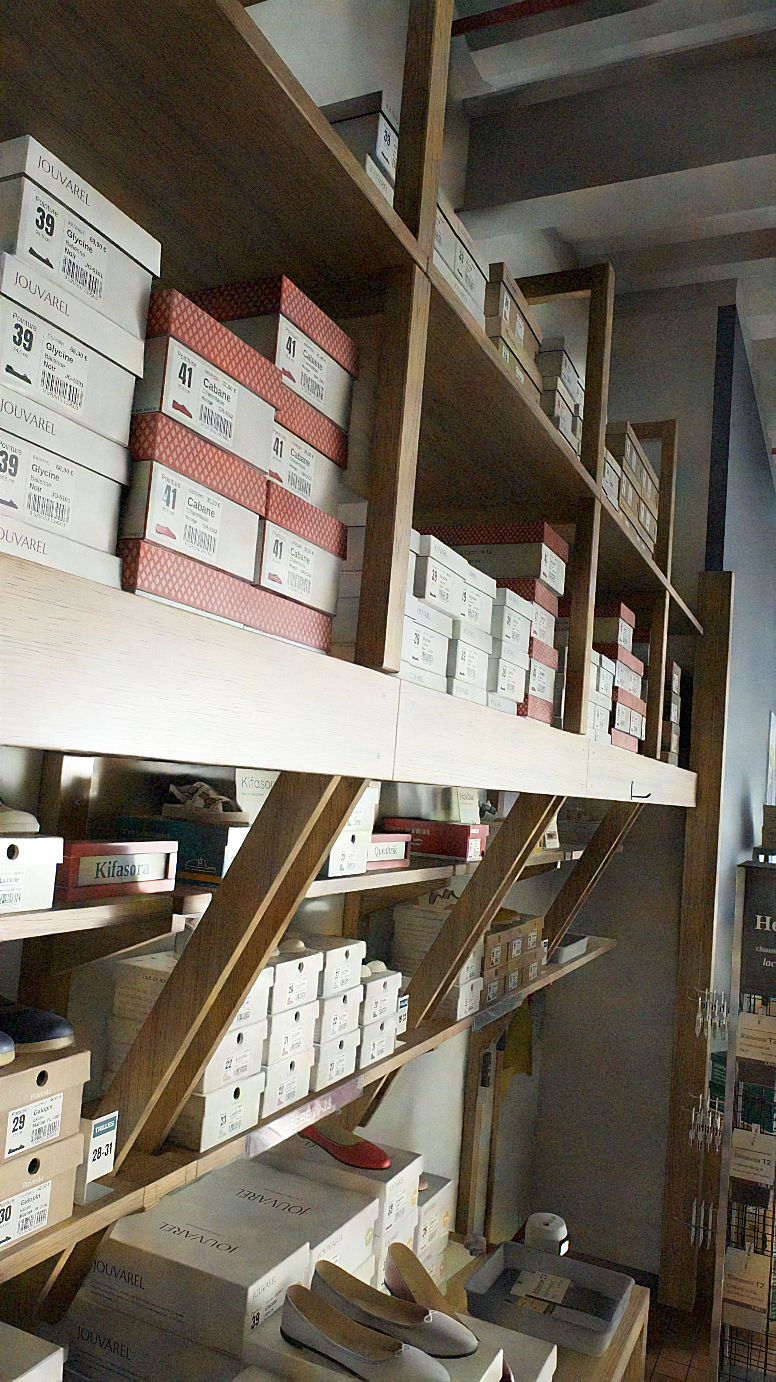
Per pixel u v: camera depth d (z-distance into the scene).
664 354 4.357
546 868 3.377
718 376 4.243
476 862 2.528
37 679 0.737
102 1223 1.274
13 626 0.713
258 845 1.334
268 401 1.115
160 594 0.977
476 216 3.005
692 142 2.776
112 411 0.925
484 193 3.045
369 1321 1.362
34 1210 1.183
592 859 3.271
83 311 0.881
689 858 4.035
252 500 1.107
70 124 1.118
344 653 1.430
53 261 0.848
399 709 1.333
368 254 1.347
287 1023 1.705
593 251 4.249
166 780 1.837
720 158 2.661
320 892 1.770
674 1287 3.879
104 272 0.905
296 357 1.206
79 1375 1.531
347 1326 1.329
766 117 2.692
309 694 1.109
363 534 1.443
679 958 4.009
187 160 1.169
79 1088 1.250
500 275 2.061
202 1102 1.486
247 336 1.186
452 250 1.831
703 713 4.075
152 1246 1.521
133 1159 1.440
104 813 1.686
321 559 1.268
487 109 3.047
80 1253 1.501
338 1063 1.895
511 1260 2.455
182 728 0.900
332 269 1.395
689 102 2.792
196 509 1.019
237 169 1.179
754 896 3.118
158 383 0.963
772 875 3.102
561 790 2.109
